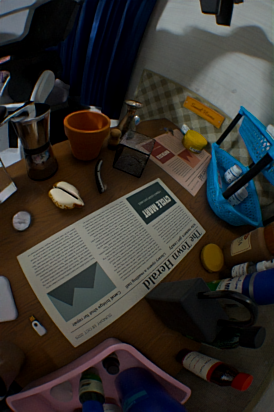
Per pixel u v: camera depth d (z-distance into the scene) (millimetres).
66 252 241
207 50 318
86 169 345
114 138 368
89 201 306
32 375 105
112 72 555
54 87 728
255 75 266
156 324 219
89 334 182
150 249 288
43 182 296
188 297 145
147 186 365
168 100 595
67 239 253
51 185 298
